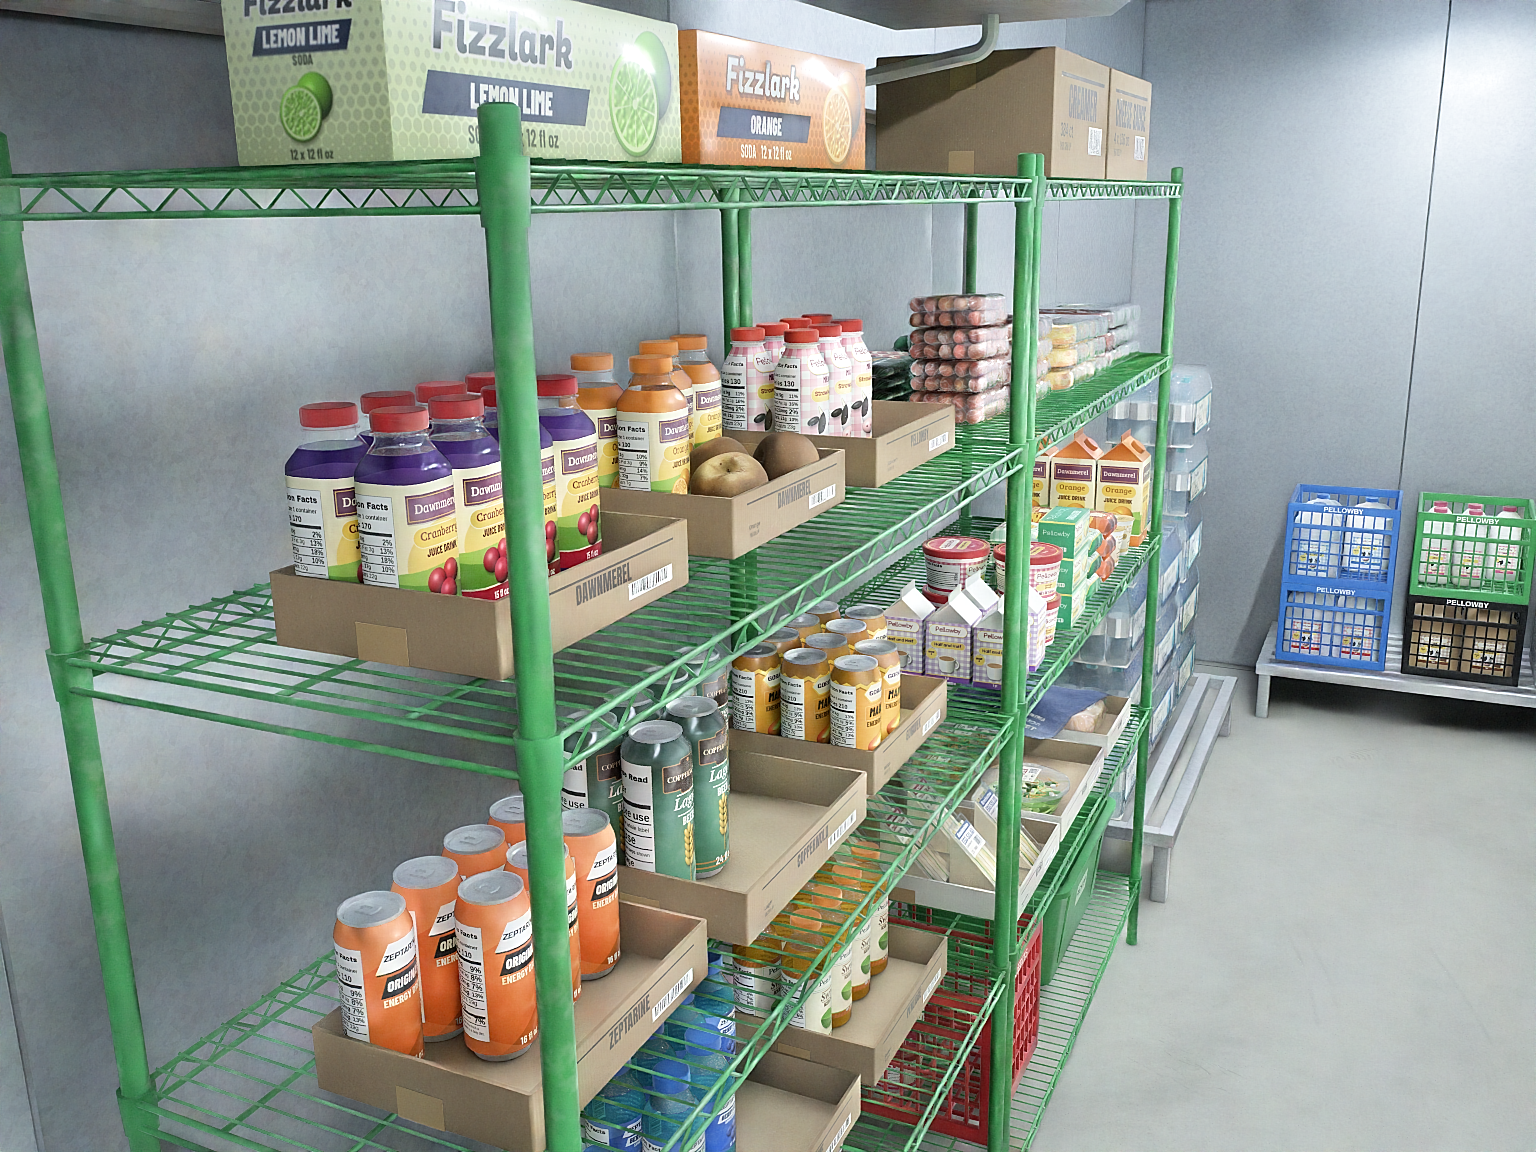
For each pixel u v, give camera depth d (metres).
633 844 1.433
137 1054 1.164
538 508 0.847
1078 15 2.083
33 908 1.143
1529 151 4.505
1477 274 4.654
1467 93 4.541
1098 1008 3.085
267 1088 1.413
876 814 2.528
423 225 1.503
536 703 0.874
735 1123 1.634
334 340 1.397
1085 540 2.440
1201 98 4.891
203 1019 1.325
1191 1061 2.891
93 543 1.162
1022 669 2.034
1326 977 3.192
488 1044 1.189
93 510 1.159
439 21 0.914
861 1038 1.935
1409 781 4.246
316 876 1.449
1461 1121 2.690
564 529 1.195
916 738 1.871
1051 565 2.263
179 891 1.283
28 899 1.138
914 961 2.124
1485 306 4.667
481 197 0.796
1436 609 4.549
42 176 0.968
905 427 1.698
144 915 1.249
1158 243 5.073
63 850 1.164
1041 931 2.583
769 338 1.744
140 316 1.182
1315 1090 2.791
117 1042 1.156
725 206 1.034
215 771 1.309
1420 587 4.519
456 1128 1.112
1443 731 4.635
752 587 2.198
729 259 2.025
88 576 1.160
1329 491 4.887
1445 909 3.486
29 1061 1.154
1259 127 4.834
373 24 0.868
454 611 0.989
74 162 1.111
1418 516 4.470
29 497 1.035
